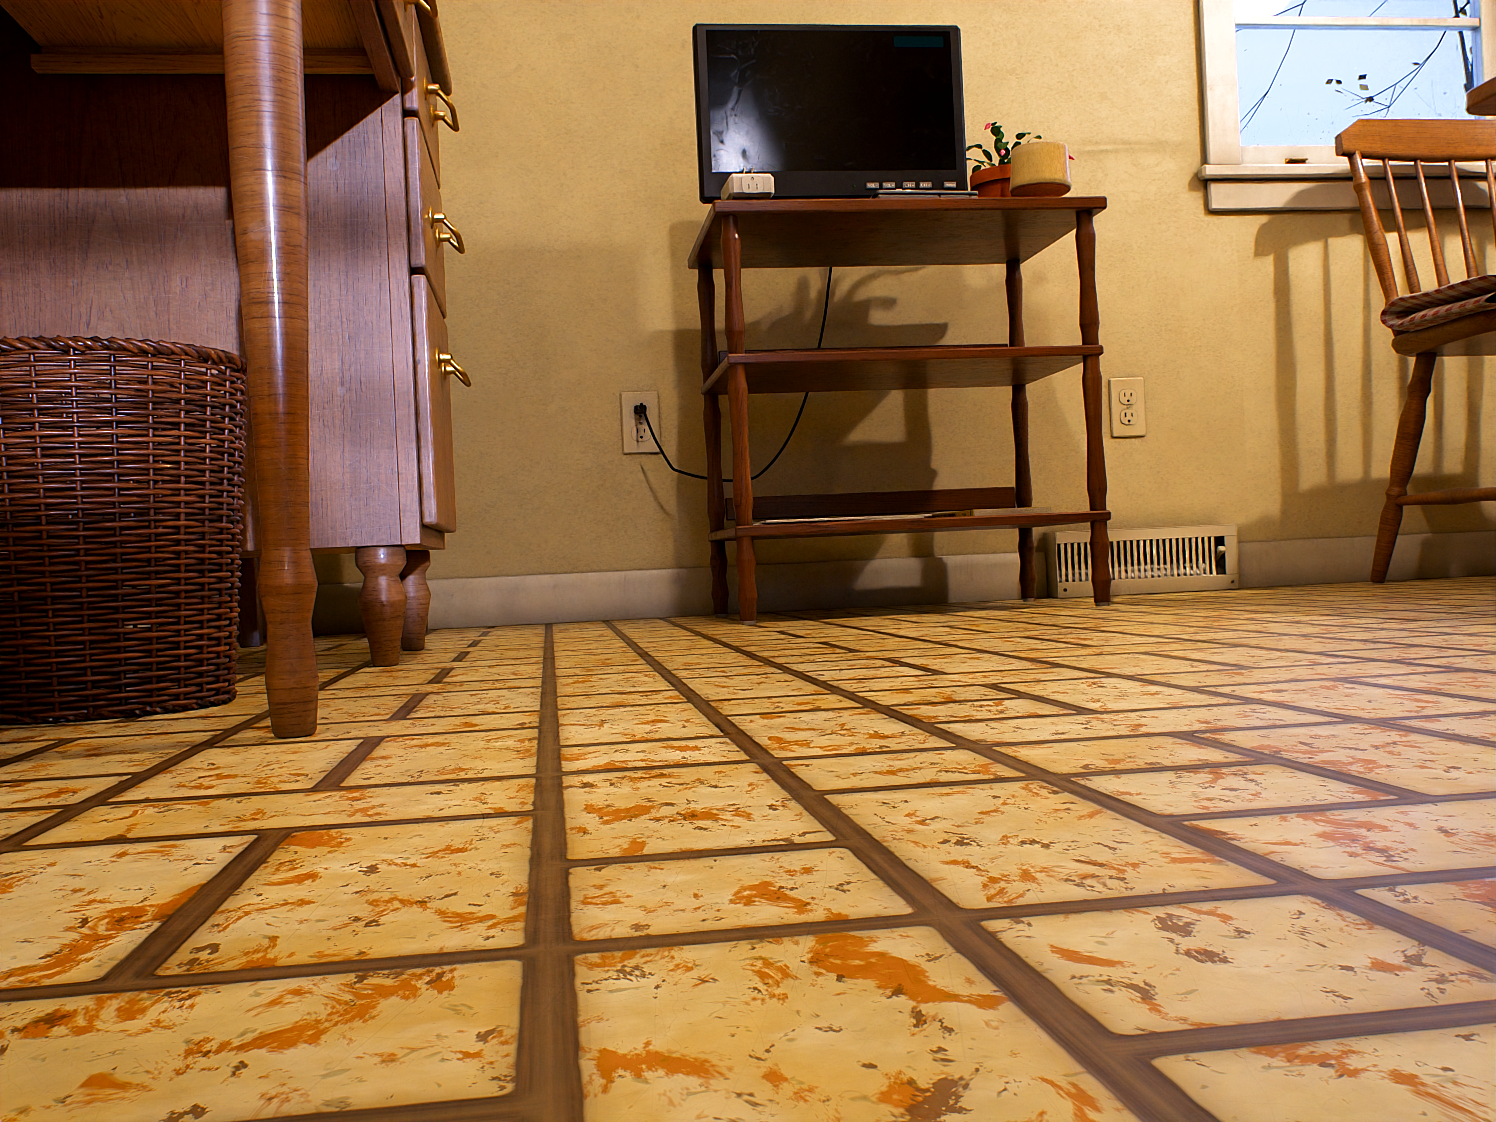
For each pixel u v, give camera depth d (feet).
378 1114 0.808
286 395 2.785
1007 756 2.100
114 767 2.462
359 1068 0.885
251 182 2.763
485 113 8.364
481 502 8.344
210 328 4.815
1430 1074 0.795
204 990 1.072
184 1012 1.019
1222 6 8.957
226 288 4.824
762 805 1.775
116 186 4.776
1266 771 1.857
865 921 1.186
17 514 3.325
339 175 4.878
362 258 4.887
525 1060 0.886
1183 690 2.924
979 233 7.622
